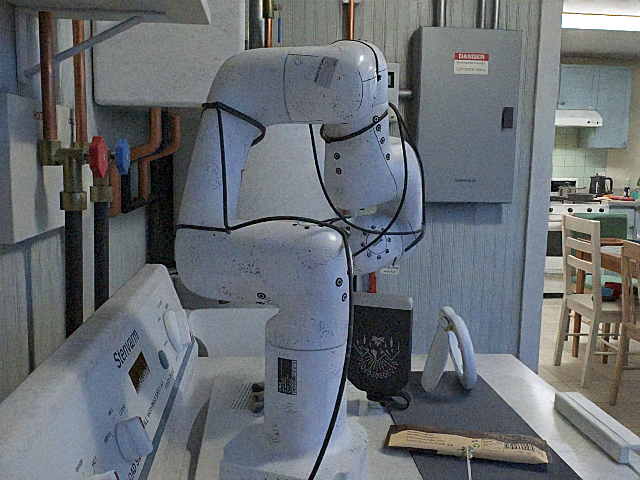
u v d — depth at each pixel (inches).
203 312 64.03
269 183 65.16
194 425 31.65
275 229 22.02
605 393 133.27
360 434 23.66
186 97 43.51
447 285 91.17
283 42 84.14
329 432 16.99
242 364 40.61
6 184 27.25
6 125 26.91
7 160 27.11
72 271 31.11
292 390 21.73
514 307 92.68
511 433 30.44
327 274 21.23
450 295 91.42
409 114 87.18
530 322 92.51
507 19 86.75
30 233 29.48
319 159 68.06
